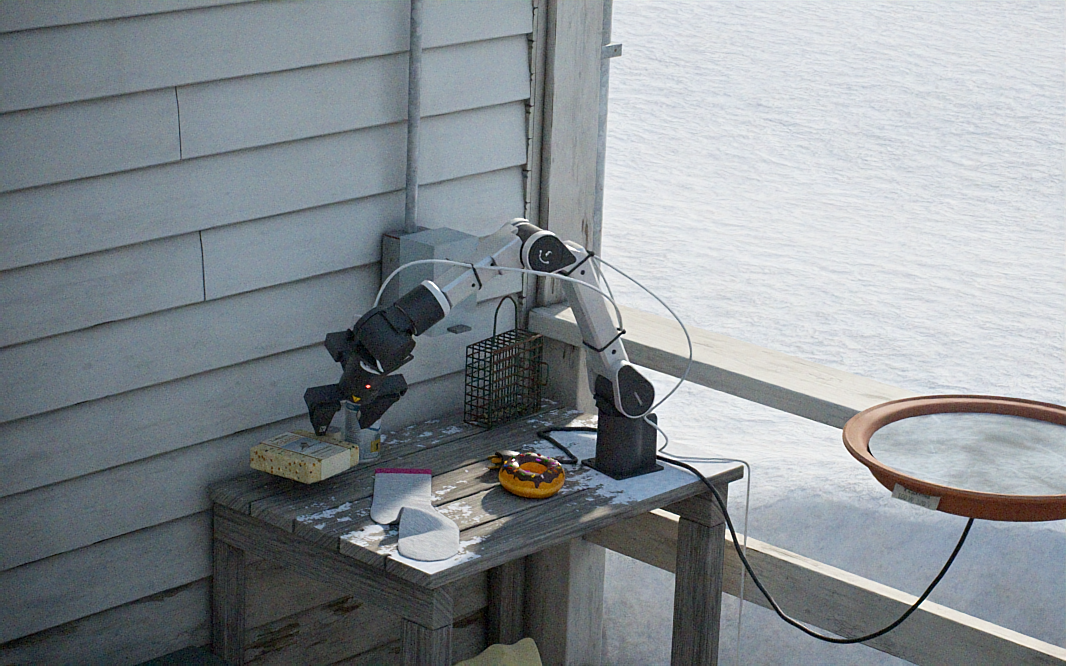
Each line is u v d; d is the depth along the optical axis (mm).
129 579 3847
